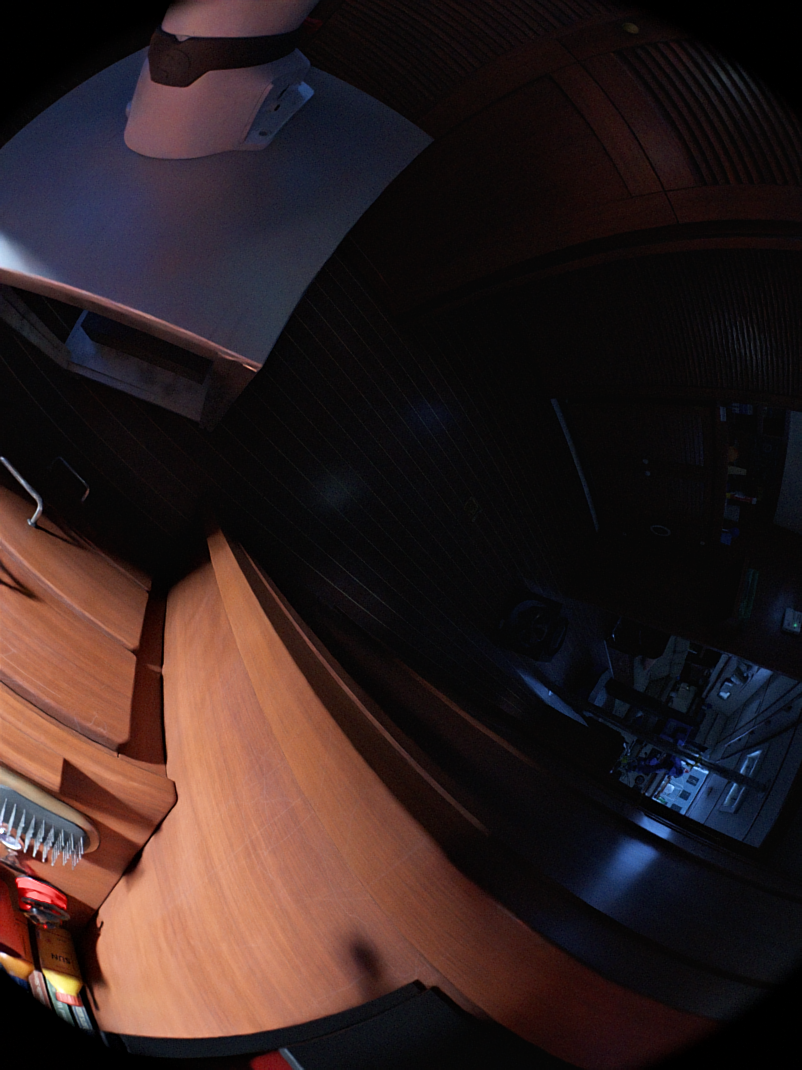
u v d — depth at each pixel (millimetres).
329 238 229
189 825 147
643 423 1305
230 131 114
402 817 72
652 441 1342
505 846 76
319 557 1066
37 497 253
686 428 1136
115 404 620
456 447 1295
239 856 116
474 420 1321
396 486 1176
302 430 944
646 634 2698
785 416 889
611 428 1477
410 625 1355
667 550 1809
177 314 183
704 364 826
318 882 92
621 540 2083
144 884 118
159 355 488
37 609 184
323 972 55
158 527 762
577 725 2221
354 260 852
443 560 1382
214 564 320
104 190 94
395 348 1049
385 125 199
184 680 278
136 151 87
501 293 1199
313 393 934
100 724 163
